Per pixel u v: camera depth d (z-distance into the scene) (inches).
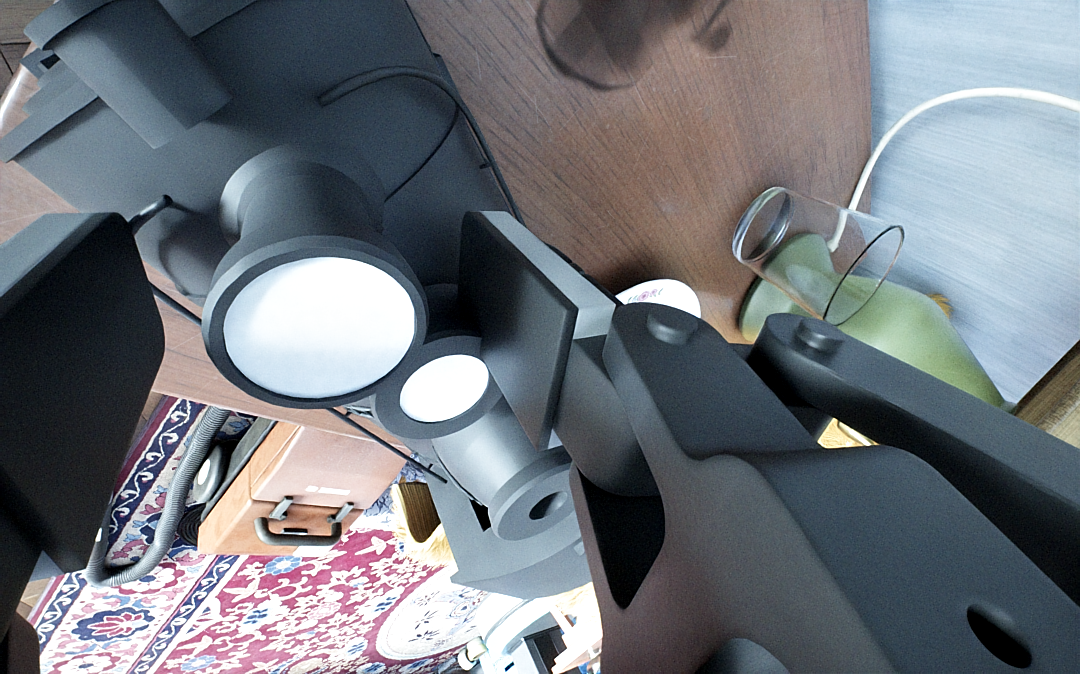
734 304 14.59
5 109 3.95
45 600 31.92
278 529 29.13
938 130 13.31
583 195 8.61
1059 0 8.00
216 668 50.34
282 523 28.98
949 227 16.45
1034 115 10.36
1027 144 11.15
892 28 11.75
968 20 9.88
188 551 37.05
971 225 15.39
